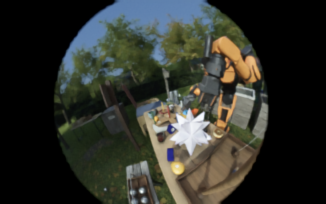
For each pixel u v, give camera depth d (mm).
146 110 1697
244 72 146
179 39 11982
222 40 119
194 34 9808
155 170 883
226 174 162
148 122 884
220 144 320
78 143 1512
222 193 90
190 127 371
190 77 6431
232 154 227
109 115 1810
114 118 1892
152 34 11102
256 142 411
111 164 979
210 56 190
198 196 130
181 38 11665
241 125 909
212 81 228
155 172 851
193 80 6662
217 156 281
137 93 4844
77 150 1159
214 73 201
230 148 273
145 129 1758
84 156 1032
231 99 441
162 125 762
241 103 869
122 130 2084
